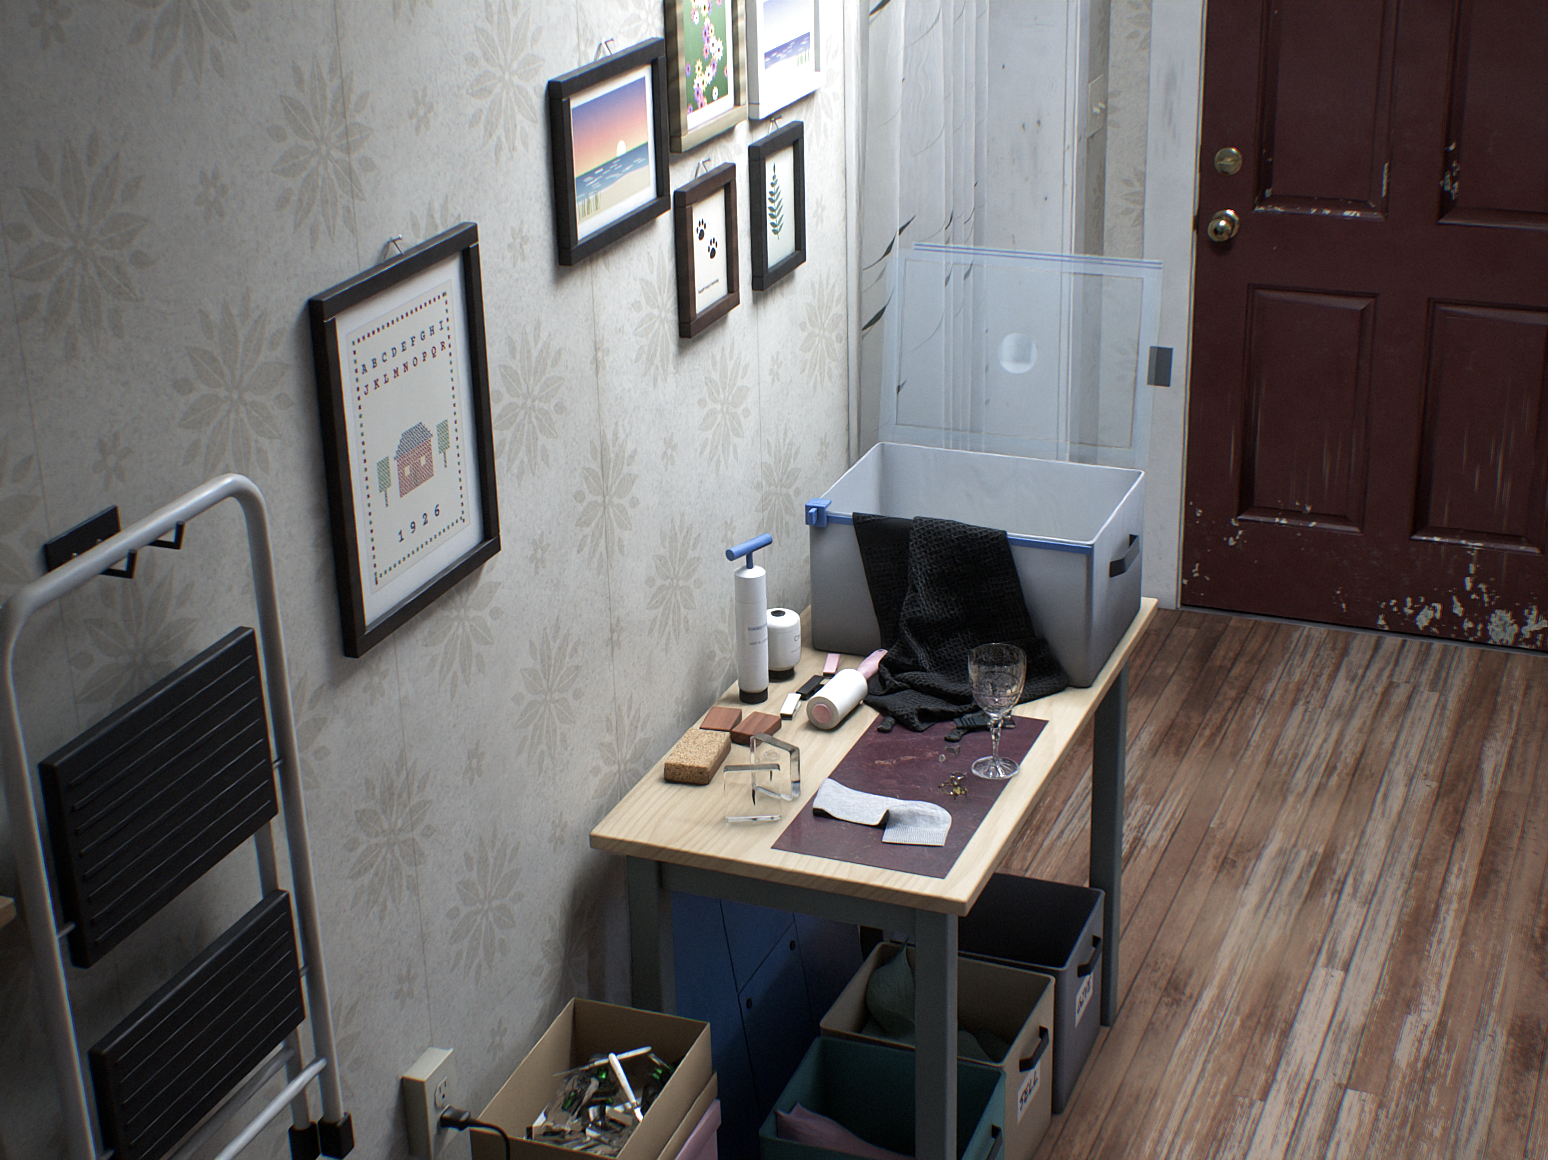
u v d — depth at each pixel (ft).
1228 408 17.789
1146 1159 12.125
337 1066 8.187
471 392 8.906
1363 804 15.526
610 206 9.809
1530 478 17.125
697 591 11.252
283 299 7.716
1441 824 15.253
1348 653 17.679
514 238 9.127
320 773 8.294
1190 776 15.950
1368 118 16.629
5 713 6.376
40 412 6.663
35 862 6.554
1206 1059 12.923
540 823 9.980
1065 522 12.307
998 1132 11.094
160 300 7.110
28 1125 7.013
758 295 11.501
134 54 6.852
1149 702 17.007
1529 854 14.870
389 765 8.736
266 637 7.542
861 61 12.205
